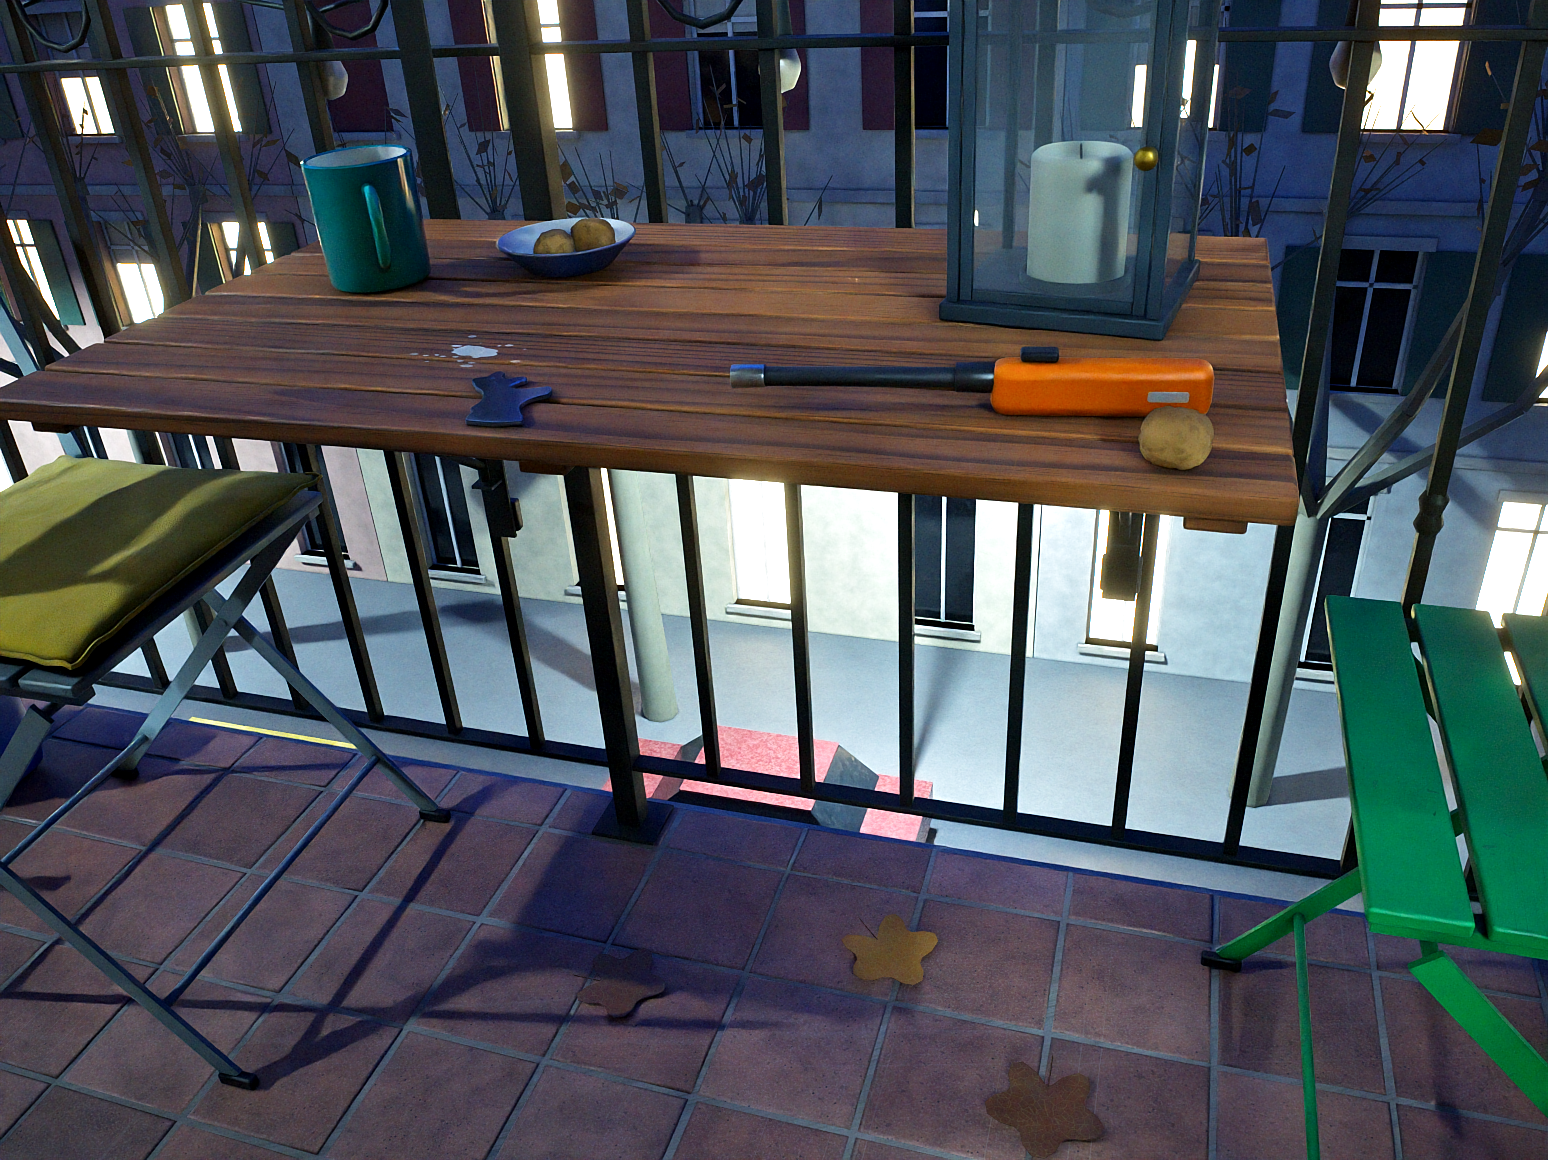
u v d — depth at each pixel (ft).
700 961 4.304
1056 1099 3.731
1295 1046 3.848
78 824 5.126
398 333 2.804
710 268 3.107
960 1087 3.796
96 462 4.324
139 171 4.093
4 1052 4.101
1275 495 1.880
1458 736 2.768
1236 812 4.050
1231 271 2.852
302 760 5.425
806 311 2.767
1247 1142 3.571
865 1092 3.807
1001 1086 3.790
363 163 3.158
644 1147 3.677
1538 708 2.840
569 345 2.661
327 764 5.390
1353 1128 3.586
